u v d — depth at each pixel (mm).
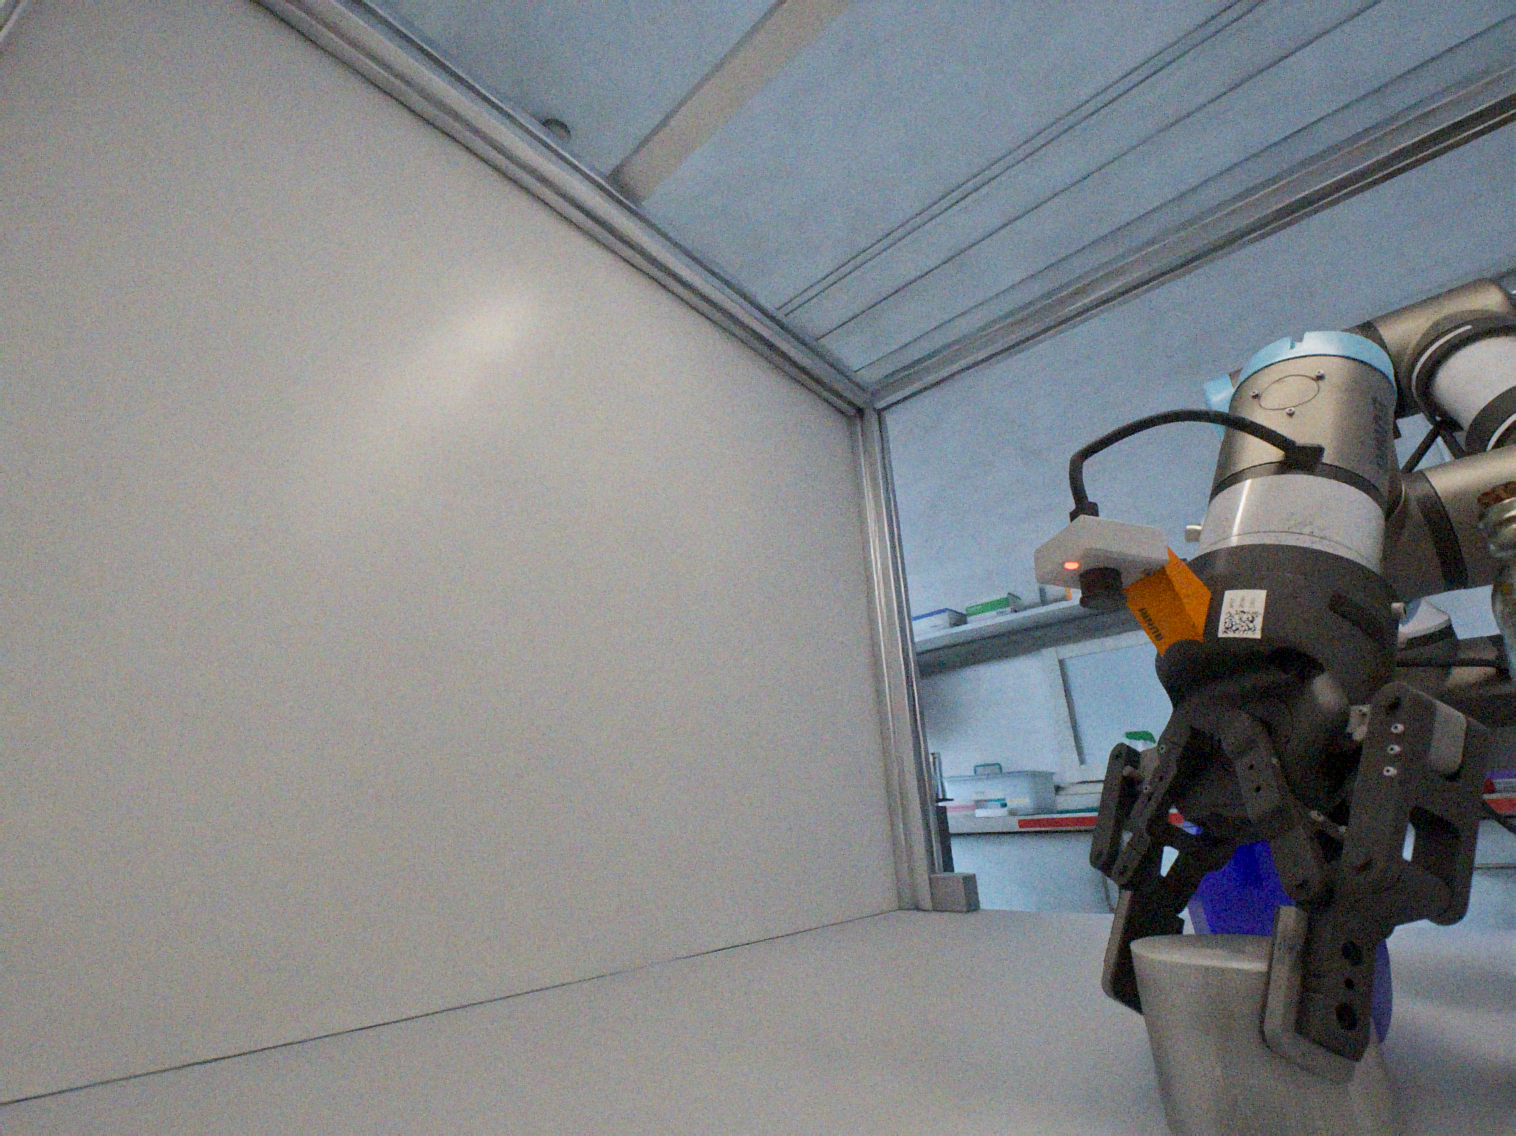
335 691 384
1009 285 3051
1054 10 2143
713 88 569
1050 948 488
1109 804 288
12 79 346
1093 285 776
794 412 861
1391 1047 261
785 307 3340
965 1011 341
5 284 323
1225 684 255
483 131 564
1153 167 2651
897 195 2774
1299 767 211
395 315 477
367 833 376
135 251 368
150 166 384
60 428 324
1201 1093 190
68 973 278
